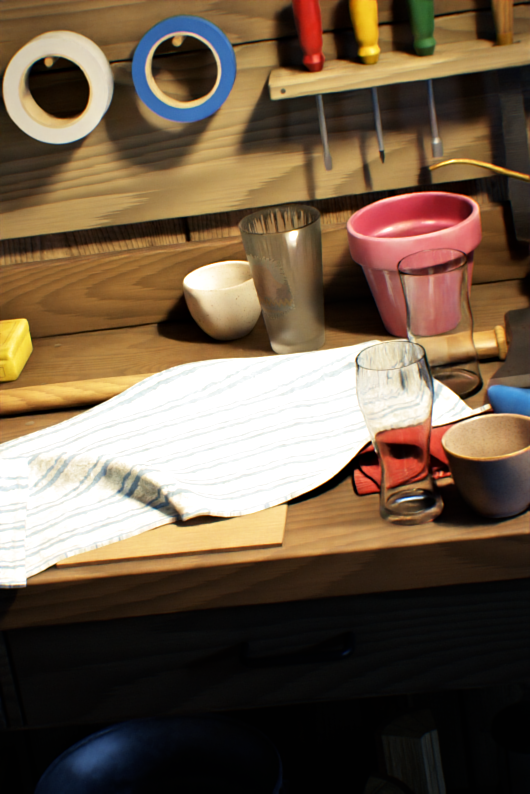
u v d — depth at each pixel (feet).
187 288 7.646
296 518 6.351
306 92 7.393
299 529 6.284
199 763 8.112
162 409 7.180
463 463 6.049
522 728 7.997
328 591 6.190
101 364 7.714
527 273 7.776
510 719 8.055
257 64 7.575
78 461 6.706
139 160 7.762
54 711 6.640
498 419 6.259
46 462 6.797
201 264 7.869
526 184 7.560
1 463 6.813
